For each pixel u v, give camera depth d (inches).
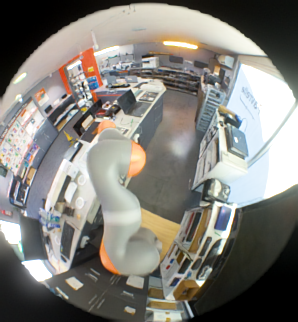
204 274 14.33
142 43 79.06
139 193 67.06
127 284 22.43
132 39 46.61
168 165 75.24
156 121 78.67
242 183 35.28
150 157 78.96
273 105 11.24
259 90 17.35
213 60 63.98
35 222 17.91
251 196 25.40
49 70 30.51
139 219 12.46
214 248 18.92
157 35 34.78
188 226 42.46
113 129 19.32
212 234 21.92
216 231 22.13
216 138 46.33
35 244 11.53
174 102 114.50
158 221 27.09
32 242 10.63
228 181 40.22
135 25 13.51
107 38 26.18
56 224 23.64
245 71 22.81
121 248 10.66
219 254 17.01
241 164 30.31
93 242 50.53
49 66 21.57
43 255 11.74
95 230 55.10
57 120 96.14
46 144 86.48
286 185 7.68
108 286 16.58
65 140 96.66
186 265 22.30
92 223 35.72
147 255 10.67
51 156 87.72
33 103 48.23
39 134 70.66
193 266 16.78
